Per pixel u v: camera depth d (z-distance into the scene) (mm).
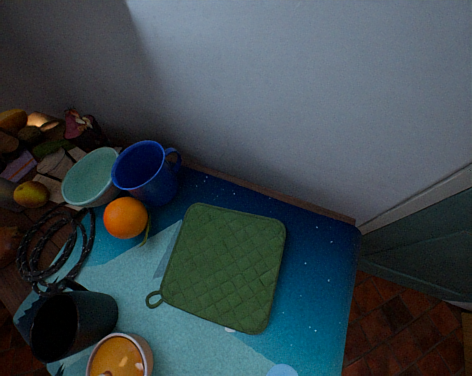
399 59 157
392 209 378
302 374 207
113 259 310
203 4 190
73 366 217
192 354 229
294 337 232
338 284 262
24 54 443
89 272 298
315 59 198
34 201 352
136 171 359
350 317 822
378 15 136
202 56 258
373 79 186
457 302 725
